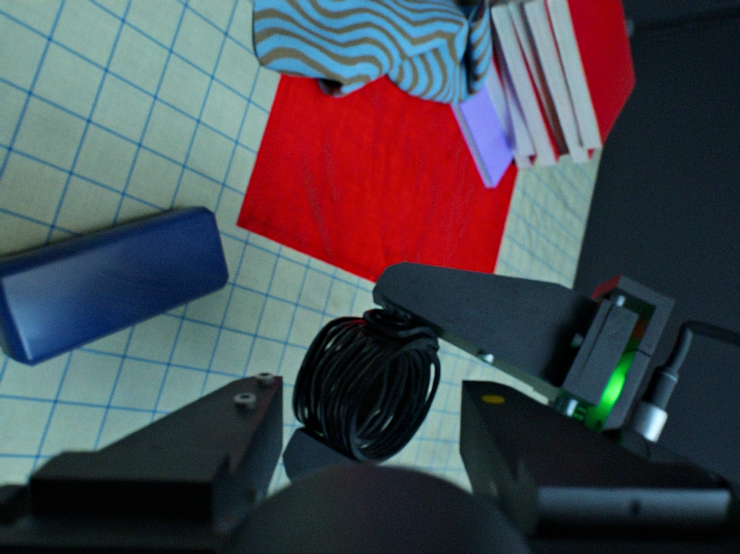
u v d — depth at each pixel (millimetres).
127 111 321
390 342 194
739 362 664
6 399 291
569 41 498
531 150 598
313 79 419
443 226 562
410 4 458
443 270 203
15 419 296
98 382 326
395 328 197
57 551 92
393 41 426
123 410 339
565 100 541
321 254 443
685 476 106
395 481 84
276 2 384
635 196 793
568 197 776
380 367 184
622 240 788
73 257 276
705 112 763
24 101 283
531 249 710
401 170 505
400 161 502
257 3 375
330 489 82
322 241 443
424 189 532
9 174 282
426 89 492
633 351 196
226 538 89
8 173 281
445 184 557
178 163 348
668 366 203
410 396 234
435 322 198
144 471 105
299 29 387
